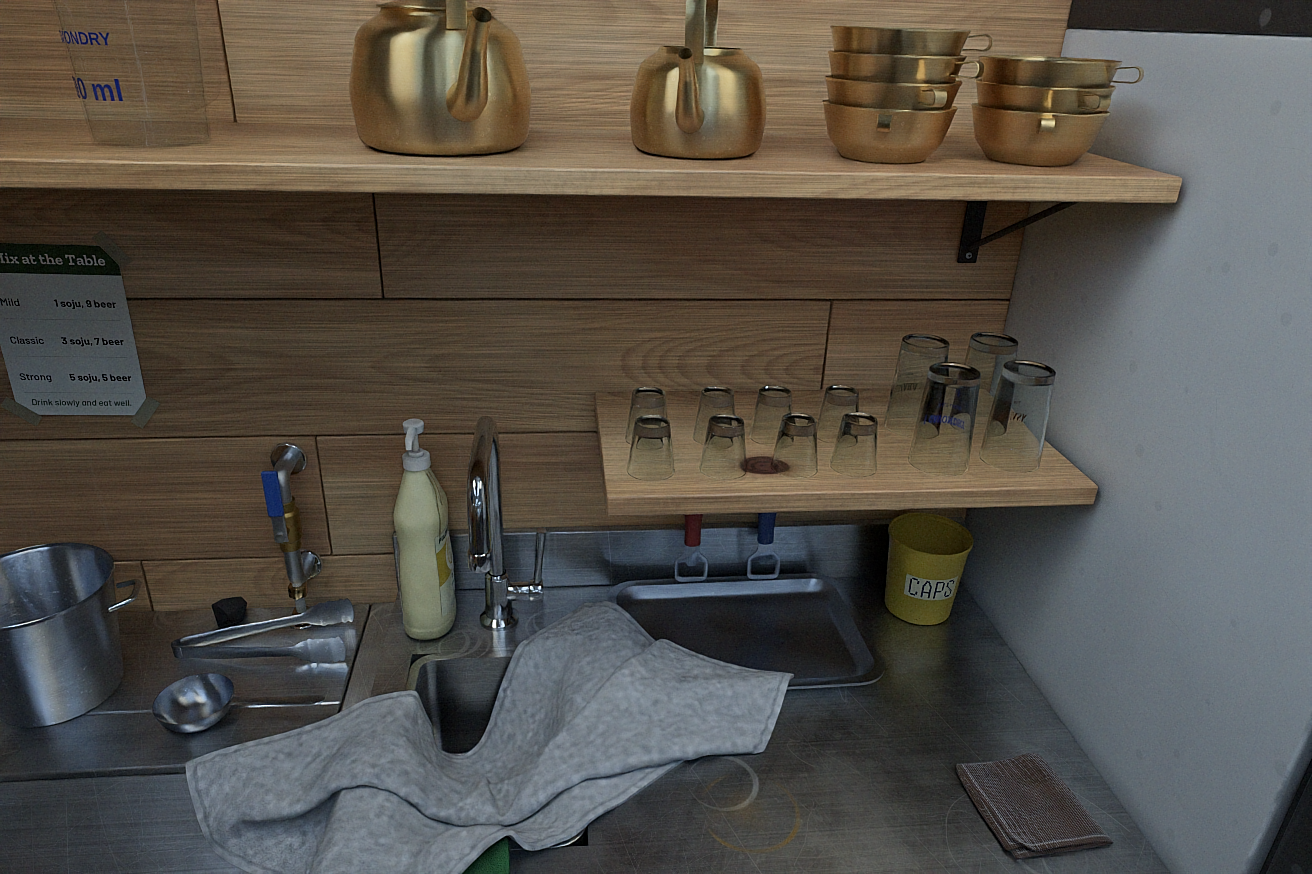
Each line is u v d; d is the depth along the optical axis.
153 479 1.147
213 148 0.799
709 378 1.165
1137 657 0.910
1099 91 0.811
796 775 0.958
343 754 0.951
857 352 1.170
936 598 1.178
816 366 1.173
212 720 1.002
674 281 1.105
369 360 1.109
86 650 1.006
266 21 0.942
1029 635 1.119
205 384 1.101
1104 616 0.964
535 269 1.081
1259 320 0.746
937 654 1.149
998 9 1.008
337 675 1.108
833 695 1.073
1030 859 0.870
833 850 0.873
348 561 1.227
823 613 1.218
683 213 1.070
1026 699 1.077
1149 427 0.886
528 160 0.792
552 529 1.225
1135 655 0.913
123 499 1.155
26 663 0.965
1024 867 0.862
